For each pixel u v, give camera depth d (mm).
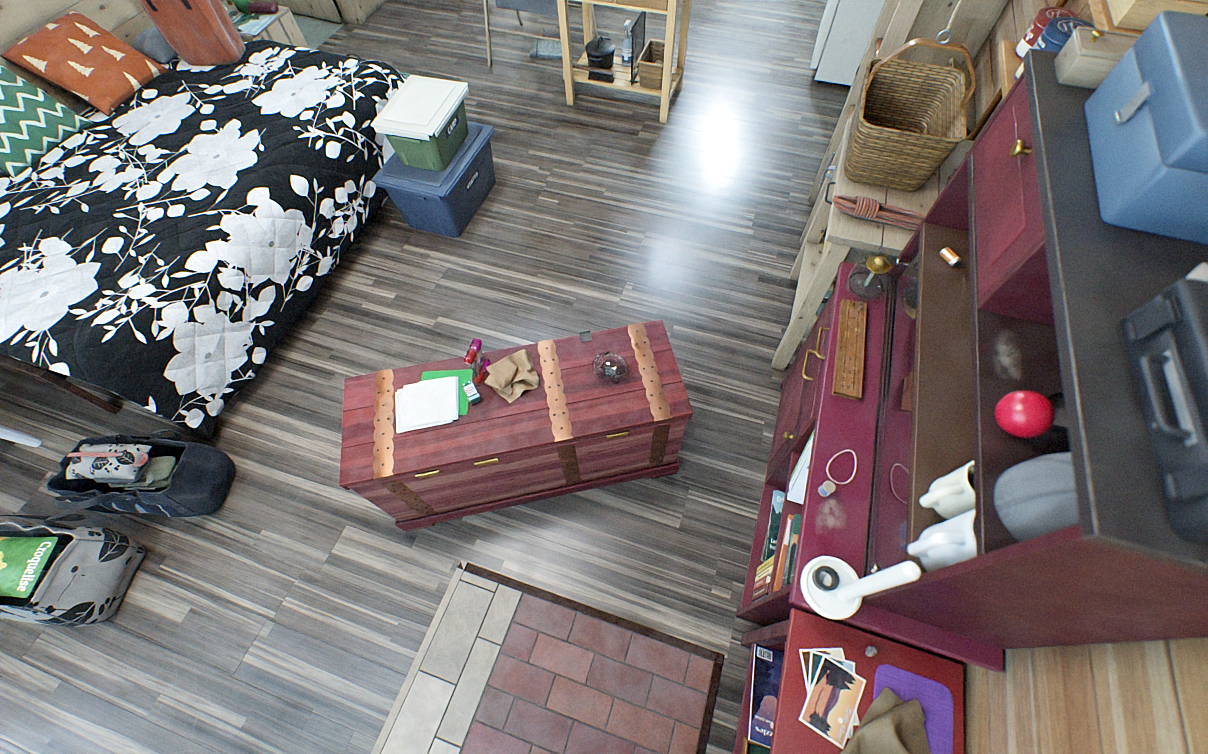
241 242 1956
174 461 1866
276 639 1752
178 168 2105
